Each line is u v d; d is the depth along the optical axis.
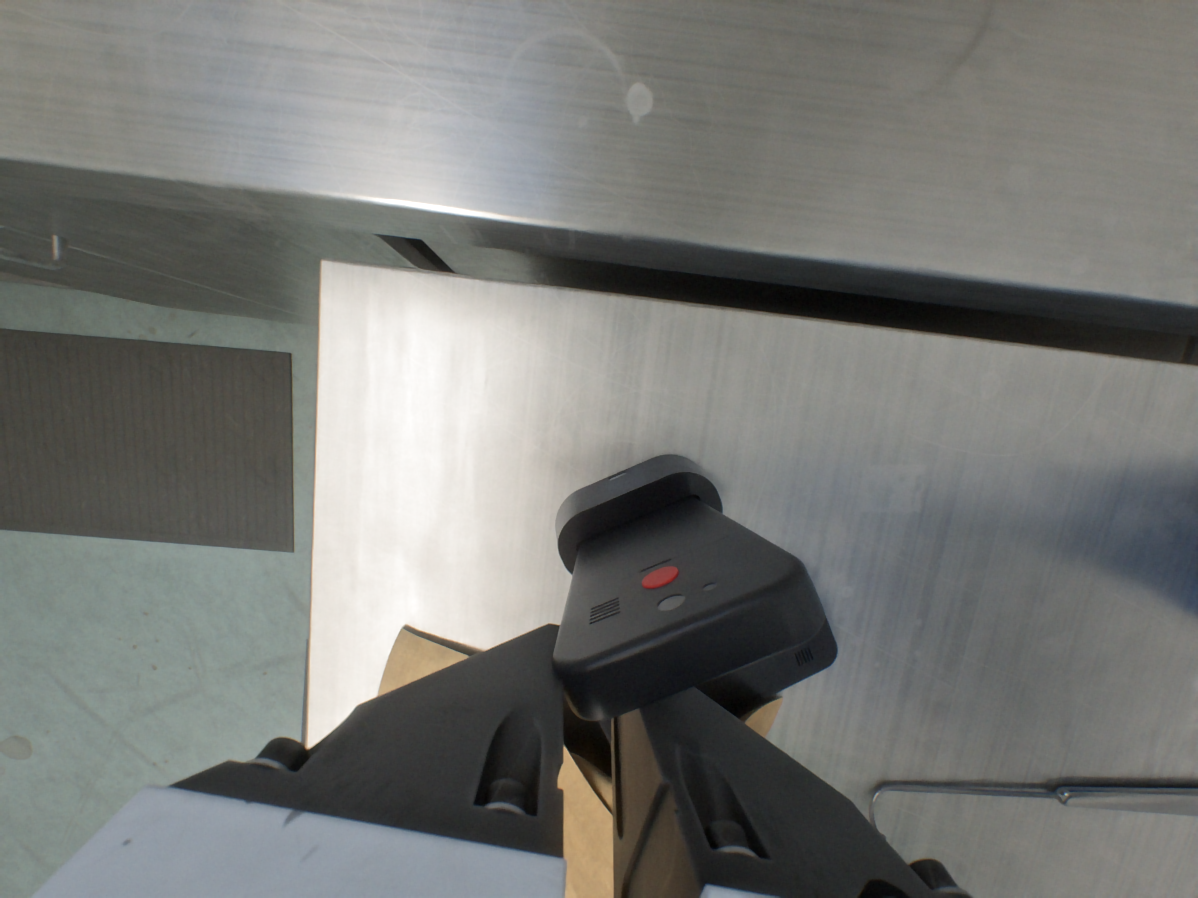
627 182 0.176
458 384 0.187
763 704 0.188
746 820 0.050
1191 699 0.209
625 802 0.069
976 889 0.224
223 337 1.059
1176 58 0.169
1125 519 0.196
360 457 0.192
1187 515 0.196
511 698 0.065
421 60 0.169
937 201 0.177
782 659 0.190
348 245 0.318
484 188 0.176
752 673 0.189
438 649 0.200
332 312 0.183
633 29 0.168
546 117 0.172
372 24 0.167
